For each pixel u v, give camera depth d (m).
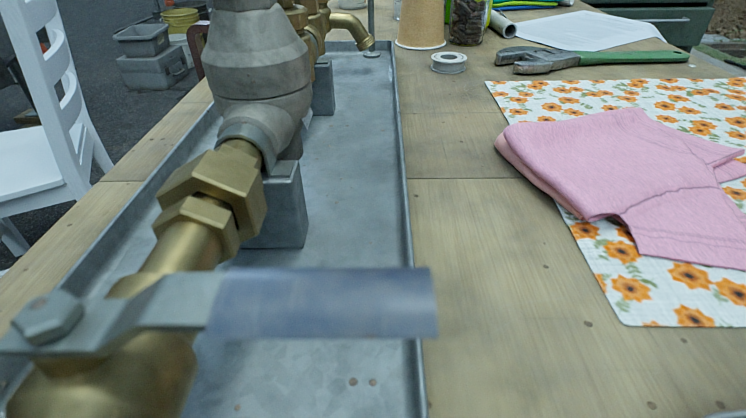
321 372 0.203
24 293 0.253
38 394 0.100
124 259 0.270
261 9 0.239
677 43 1.473
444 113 0.461
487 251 0.277
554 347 0.217
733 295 0.241
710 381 0.200
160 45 2.876
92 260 0.251
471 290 0.250
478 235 0.291
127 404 0.105
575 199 0.289
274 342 0.217
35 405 0.100
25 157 1.193
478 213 0.312
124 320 0.097
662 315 0.231
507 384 0.201
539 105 0.468
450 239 0.288
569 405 0.192
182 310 0.092
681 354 0.212
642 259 0.267
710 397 0.194
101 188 0.347
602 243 0.279
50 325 0.095
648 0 1.424
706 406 0.190
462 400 0.194
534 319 0.232
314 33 0.423
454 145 0.400
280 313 0.089
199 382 0.199
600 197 0.287
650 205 0.294
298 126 0.287
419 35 0.652
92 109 2.636
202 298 0.095
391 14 0.882
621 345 0.217
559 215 0.308
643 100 0.475
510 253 0.275
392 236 0.285
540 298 0.244
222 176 0.185
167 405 0.115
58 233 0.299
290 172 0.246
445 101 0.489
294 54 0.252
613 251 0.273
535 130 0.352
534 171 0.325
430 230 0.296
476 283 0.254
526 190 0.335
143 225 0.298
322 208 0.313
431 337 0.087
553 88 0.513
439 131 0.425
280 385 0.198
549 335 0.223
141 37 2.690
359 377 0.200
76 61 3.486
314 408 0.188
